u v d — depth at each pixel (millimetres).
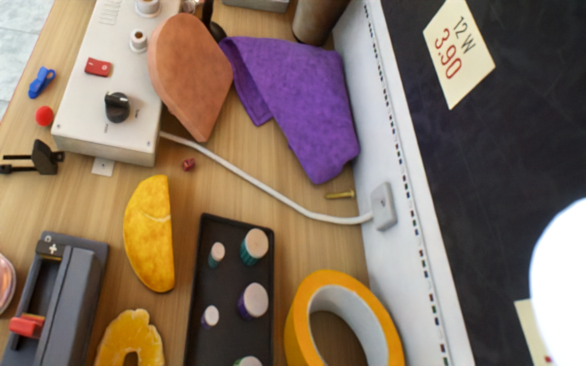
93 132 493
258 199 502
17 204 484
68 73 603
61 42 639
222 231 473
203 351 403
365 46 538
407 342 367
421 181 375
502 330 261
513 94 275
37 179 503
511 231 263
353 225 489
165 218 442
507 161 273
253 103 583
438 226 343
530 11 269
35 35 1781
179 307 428
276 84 575
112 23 601
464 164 315
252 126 565
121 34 591
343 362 406
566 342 107
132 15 615
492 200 282
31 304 408
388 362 352
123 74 548
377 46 498
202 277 443
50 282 422
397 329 385
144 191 468
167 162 526
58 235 451
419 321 353
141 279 432
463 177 315
